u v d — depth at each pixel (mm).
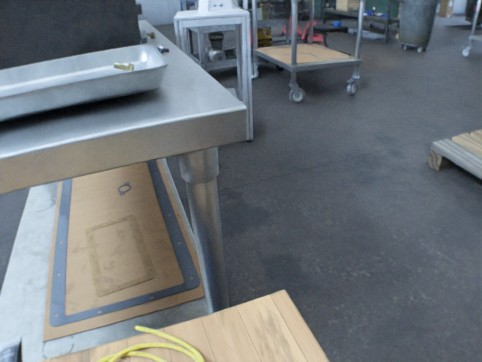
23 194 1640
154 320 716
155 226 992
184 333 321
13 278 812
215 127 351
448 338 893
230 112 349
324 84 3015
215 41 3129
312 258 1223
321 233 1337
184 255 885
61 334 671
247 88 1865
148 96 397
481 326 913
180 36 1661
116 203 1096
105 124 329
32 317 709
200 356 291
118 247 916
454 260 1158
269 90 2894
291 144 2008
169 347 304
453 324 931
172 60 560
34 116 365
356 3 5533
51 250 903
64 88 333
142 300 758
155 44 713
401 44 4589
